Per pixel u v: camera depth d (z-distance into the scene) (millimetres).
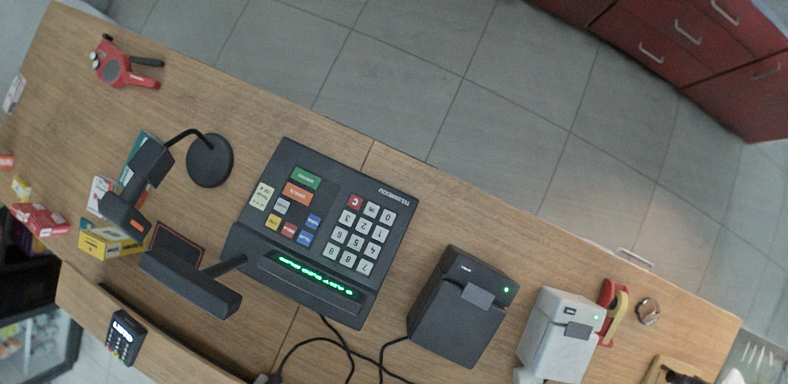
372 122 1711
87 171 785
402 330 769
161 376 621
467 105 1711
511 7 1729
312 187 729
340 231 712
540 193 1695
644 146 1700
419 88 1715
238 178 782
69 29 801
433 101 1713
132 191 537
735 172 1692
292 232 701
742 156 1694
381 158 782
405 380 757
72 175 785
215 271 545
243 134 786
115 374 1669
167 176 783
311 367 767
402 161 782
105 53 760
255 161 783
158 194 782
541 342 665
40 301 1260
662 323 764
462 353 634
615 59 1717
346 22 1729
